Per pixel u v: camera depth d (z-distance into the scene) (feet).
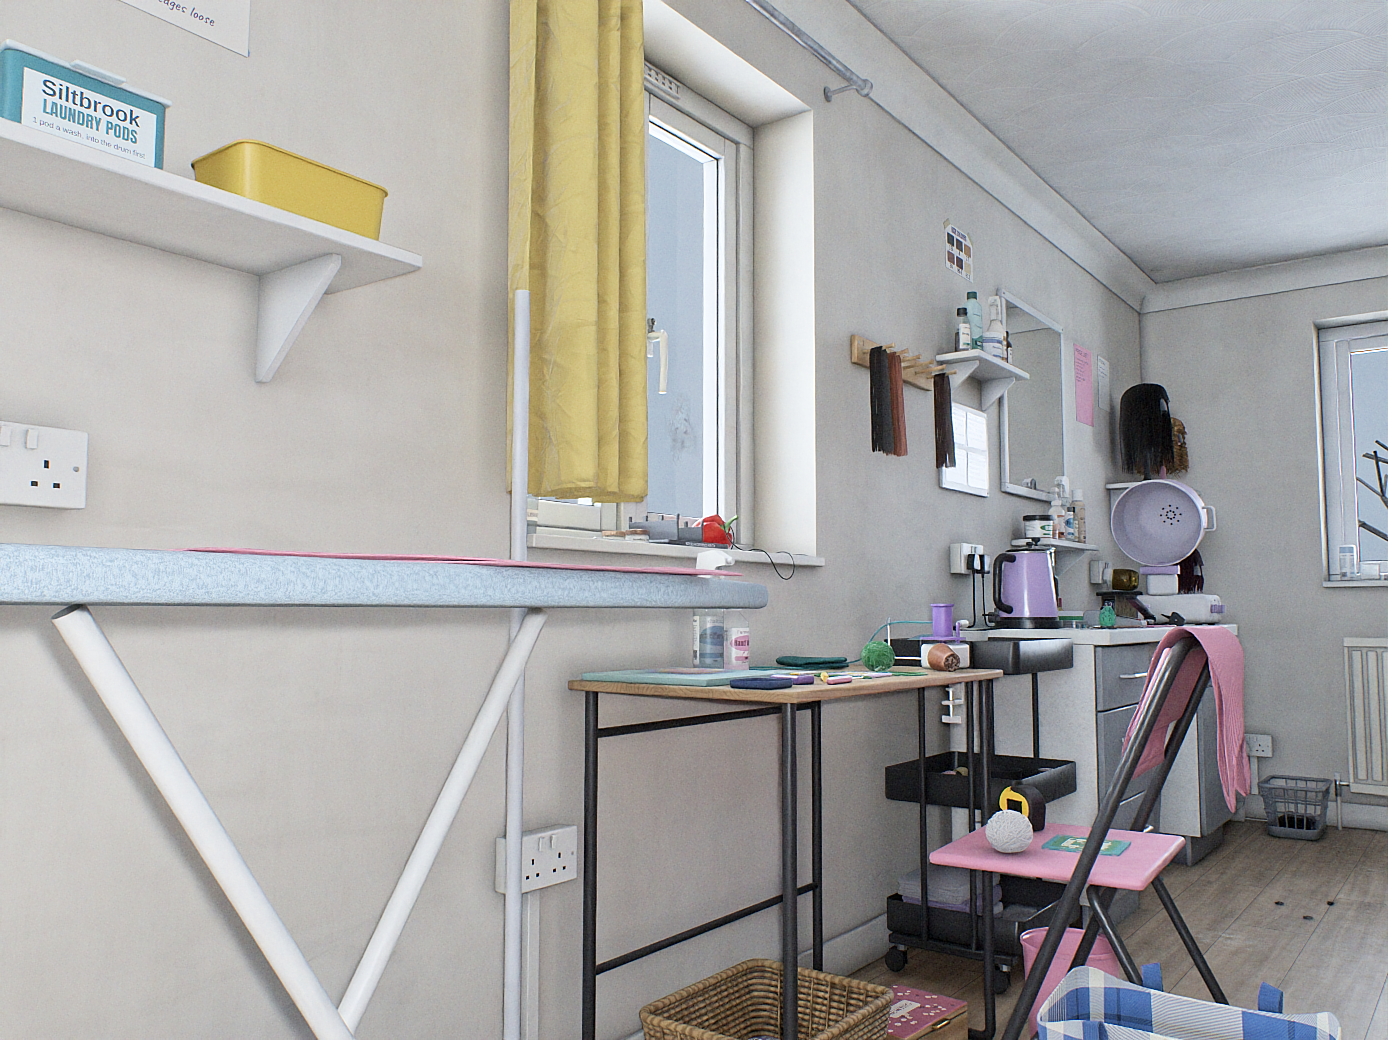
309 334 4.898
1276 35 9.024
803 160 8.671
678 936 6.547
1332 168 11.721
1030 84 9.869
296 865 4.726
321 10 5.027
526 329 5.091
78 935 4.005
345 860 4.922
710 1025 6.301
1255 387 15.235
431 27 5.549
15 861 3.850
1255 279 15.228
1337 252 14.452
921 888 8.333
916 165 10.164
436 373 5.472
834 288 8.798
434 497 5.425
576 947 6.083
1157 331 16.068
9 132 3.336
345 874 4.919
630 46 5.995
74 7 4.145
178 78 4.462
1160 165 11.651
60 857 3.968
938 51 9.291
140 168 3.655
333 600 2.291
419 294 5.408
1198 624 12.888
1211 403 15.563
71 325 4.083
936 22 8.834
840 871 8.448
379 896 5.059
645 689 5.711
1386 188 12.271
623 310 5.894
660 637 6.805
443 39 5.609
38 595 1.831
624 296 5.897
